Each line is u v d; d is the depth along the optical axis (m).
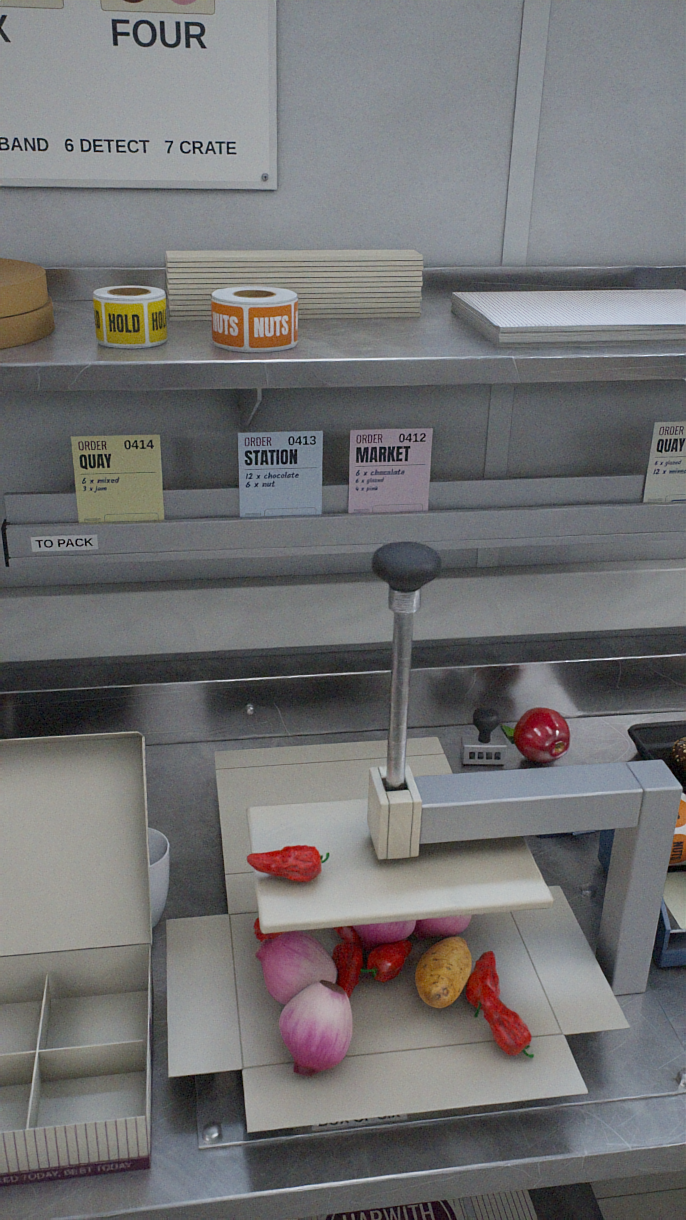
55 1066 1.062
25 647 1.540
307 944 1.085
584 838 1.430
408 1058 1.049
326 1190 0.982
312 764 1.485
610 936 1.171
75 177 1.320
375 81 1.329
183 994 1.114
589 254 1.459
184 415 1.471
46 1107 1.044
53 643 1.544
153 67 1.282
